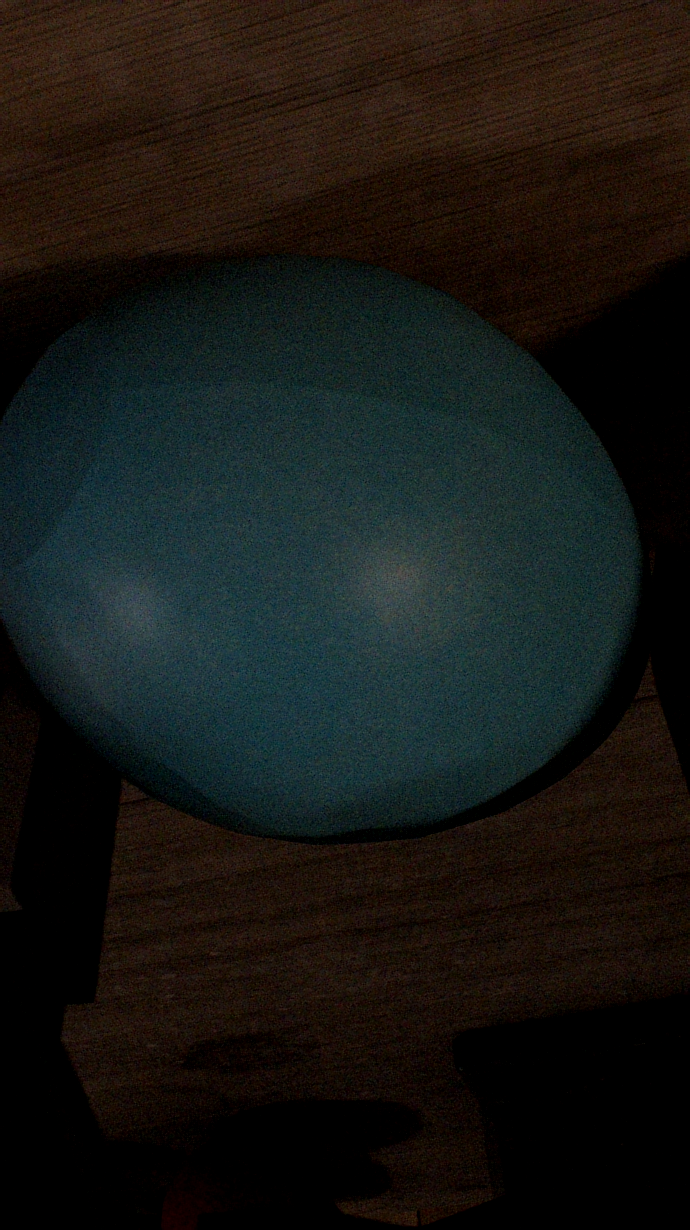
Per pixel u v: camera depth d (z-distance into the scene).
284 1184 0.397
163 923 0.275
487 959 0.312
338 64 0.111
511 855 0.260
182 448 0.093
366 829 0.111
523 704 0.104
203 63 0.110
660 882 0.279
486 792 0.112
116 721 0.102
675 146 0.121
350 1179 0.525
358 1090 0.412
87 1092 0.383
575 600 0.105
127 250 0.126
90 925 0.122
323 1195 0.413
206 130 0.116
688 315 0.139
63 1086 0.110
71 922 0.116
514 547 0.099
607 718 0.120
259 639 0.094
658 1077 0.345
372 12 0.108
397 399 0.096
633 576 0.115
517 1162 0.342
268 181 0.121
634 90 0.116
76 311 0.132
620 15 0.110
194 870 0.253
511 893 0.277
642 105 0.117
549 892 0.278
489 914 0.287
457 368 0.100
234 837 0.242
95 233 0.124
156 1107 0.405
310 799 0.104
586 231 0.129
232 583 0.093
